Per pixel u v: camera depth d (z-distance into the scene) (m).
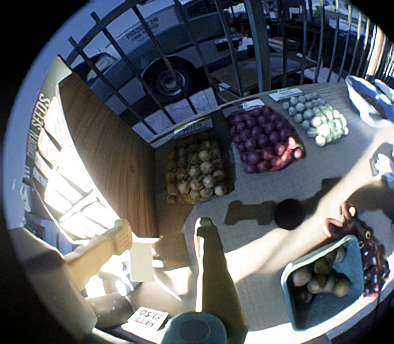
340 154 0.194
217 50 1.198
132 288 0.176
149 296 0.181
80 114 0.111
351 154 0.184
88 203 0.175
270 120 0.235
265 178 0.225
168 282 0.190
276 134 0.204
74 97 0.093
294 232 0.176
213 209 0.229
